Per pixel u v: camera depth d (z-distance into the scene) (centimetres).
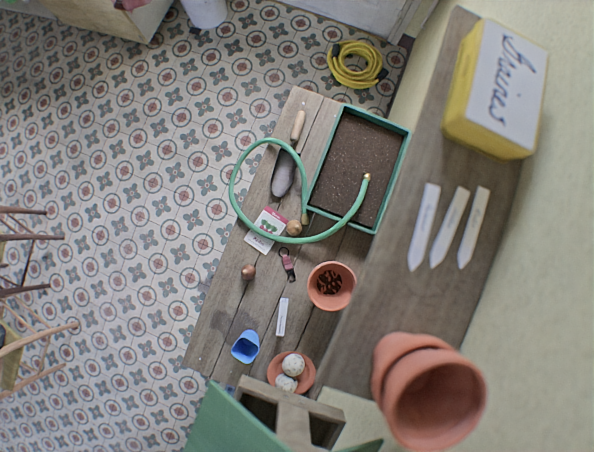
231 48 168.2
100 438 163.4
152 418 163.8
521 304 27.3
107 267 165.7
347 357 33.8
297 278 87.8
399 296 34.0
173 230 166.1
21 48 168.7
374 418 46.2
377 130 85.2
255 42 168.3
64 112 167.6
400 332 33.6
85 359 164.5
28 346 164.6
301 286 87.8
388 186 84.4
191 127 167.2
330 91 167.6
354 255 88.0
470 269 34.0
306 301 87.7
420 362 22.5
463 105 29.6
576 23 29.2
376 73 162.7
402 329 33.9
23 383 129.9
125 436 163.5
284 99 167.5
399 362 25.8
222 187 166.6
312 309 87.7
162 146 167.0
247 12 168.7
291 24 168.5
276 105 167.4
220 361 87.4
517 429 20.9
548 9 36.1
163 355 164.7
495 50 29.5
